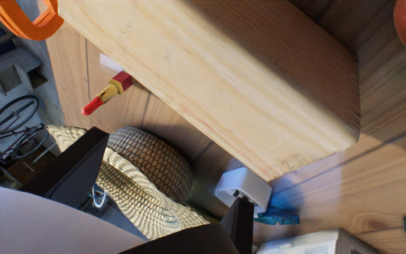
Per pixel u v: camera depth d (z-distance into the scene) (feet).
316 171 0.924
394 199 0.821
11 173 15.951
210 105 0.495
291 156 0.474
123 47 0.520
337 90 0.441
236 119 0.483
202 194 1.583
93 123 1.780
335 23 0.583
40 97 10.841
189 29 0.409
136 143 1.271
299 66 0.429
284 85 0.389
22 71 7.831
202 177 1.424
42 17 0.822
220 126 0.519
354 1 0.536
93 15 0.507
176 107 0.552
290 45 0.460
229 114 0.484
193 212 0.972
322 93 0.411
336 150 0.412
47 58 7.925
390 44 0.550
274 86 0.396
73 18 0.547
